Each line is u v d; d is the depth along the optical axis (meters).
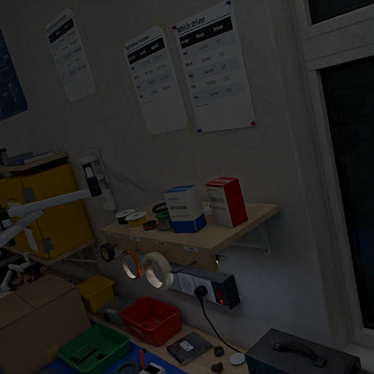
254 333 1.273
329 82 0.906
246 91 0.945
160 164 1.309
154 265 1.590
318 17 0.870
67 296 1.589
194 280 1.324
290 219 0.992
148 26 1.111
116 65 1.286
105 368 1.406
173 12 1.024
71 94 1.571
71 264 2.311
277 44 0.854
